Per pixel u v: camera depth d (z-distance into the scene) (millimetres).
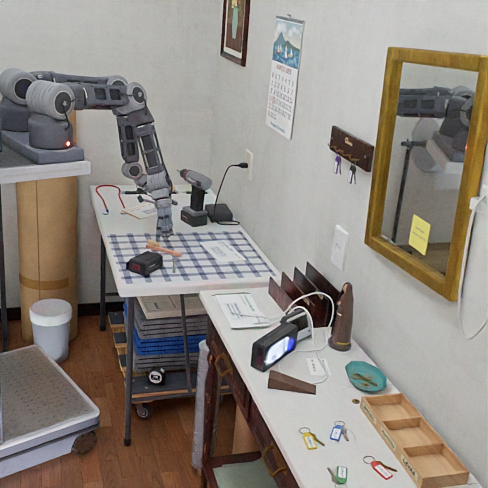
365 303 1943
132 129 2692
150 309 2840
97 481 2500
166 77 3344
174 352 2907
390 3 1759
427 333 1643
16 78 2362
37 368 2831
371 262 1901
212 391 2272
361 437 1543
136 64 3282
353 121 1979
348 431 1560
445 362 1575
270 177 2674
